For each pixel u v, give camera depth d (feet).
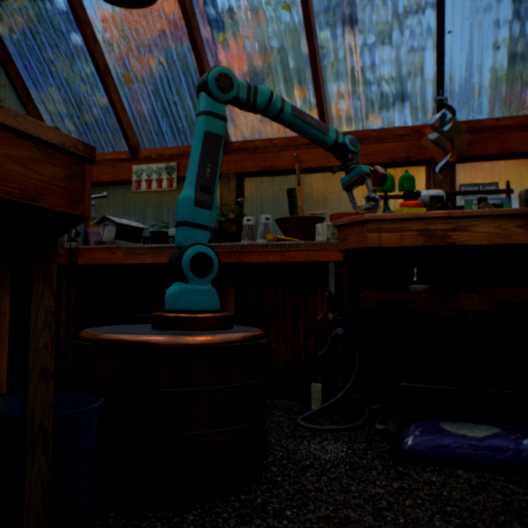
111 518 4.450
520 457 5.638
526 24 8.317
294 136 10.258
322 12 8.860
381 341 9.790
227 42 9.526
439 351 8.075
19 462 3.237
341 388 9.579
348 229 6.008
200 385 4.784
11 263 4.490
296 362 10.254
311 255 8.292
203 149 5.714
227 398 4.904
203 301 5.457
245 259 8.623
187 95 10.421
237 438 4.974
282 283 9.542
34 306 2.777
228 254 8.718
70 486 3.429
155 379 4.712
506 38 8.506
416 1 8.471
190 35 9.286
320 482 5.318
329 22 8.929
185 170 10.887
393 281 6.269
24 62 10.744
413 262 8.545
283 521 4.405
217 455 4.793
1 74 10.515
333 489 5.101
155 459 4.645
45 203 2.458
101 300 11.658
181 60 9.953
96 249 9.492
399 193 9.776
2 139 2.223
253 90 6.044
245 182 10.713
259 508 4.664
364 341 9.885
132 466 4.659
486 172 9.345
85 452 3.533
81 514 3.564
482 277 6.324
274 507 4.663
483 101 9.232
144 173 11.133
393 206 9.796
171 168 10.947
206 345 4.825
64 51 10.373
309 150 10.110
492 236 5.333
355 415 8.291
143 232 10.528
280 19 9.062
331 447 6.475
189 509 4.643
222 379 4.889
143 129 11.135
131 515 4.546
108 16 9.759
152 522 4.385
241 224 10.621
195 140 5.771
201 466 4.750
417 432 6.039
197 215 5.598
